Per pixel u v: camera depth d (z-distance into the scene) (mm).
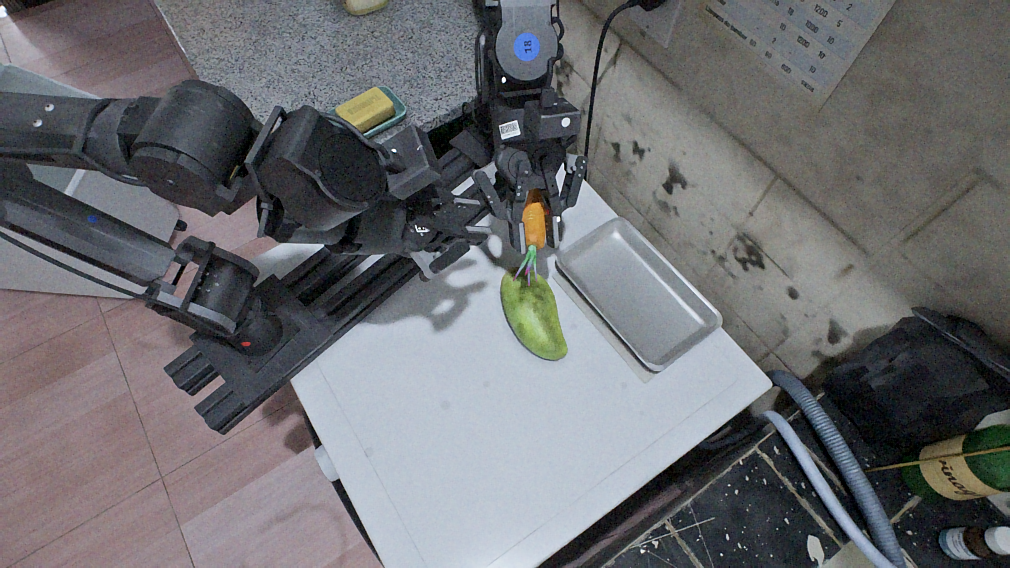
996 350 530
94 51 2307
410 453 715
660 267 825
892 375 602
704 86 713
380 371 767
